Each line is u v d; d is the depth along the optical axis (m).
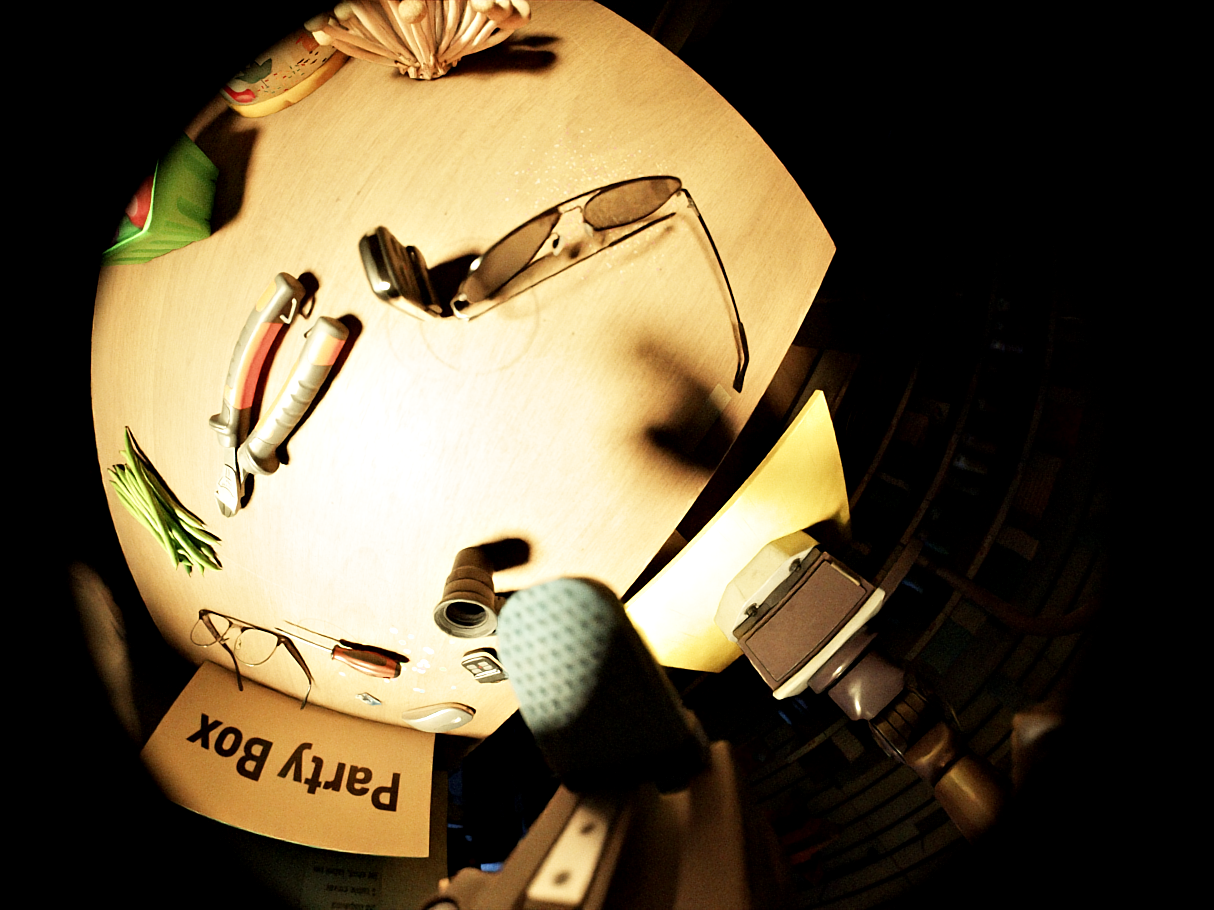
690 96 0.090
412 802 0.184
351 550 0.161
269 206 0.060
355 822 0.122
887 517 0.845
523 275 0.130
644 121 0.098
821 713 0.782
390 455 0.147
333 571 0.162
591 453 0.185
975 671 0.349
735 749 0.981
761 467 0.304
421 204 0.096
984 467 0.458
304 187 0.065
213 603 0.127
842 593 0.265
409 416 0.143
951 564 0.598
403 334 0.124
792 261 0.163
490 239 0.116
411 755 0.244
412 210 0.096
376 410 0.135
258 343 0.082
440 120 0.073
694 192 0.127
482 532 0.186
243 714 0.132
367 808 0.146
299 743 0.159
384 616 0.191
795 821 0.470
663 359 0.172
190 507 0.098
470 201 0.103
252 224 0.060
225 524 0.116
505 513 0.185
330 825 0.101
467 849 0.608
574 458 0.183
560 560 0.214
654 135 0.104
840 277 0.761
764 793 0.721
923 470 0.708
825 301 0.825
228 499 0.102
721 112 0.098
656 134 0.104
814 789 0.578
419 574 0.185
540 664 0.058
